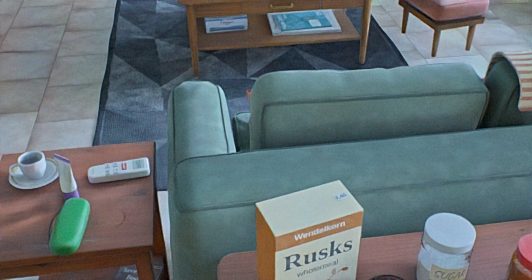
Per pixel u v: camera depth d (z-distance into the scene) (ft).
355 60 10.306
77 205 4.212
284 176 3.446
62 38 11.086
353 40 10.970
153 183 4.616
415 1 10.325
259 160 3.573
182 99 5.526
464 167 3.522
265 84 3.794
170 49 10.660
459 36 11.150
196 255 3.450
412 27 11.488
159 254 5.664
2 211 4.344
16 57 10.439
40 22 11.688
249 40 9.851
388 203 3.443
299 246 2.546
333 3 9.488
